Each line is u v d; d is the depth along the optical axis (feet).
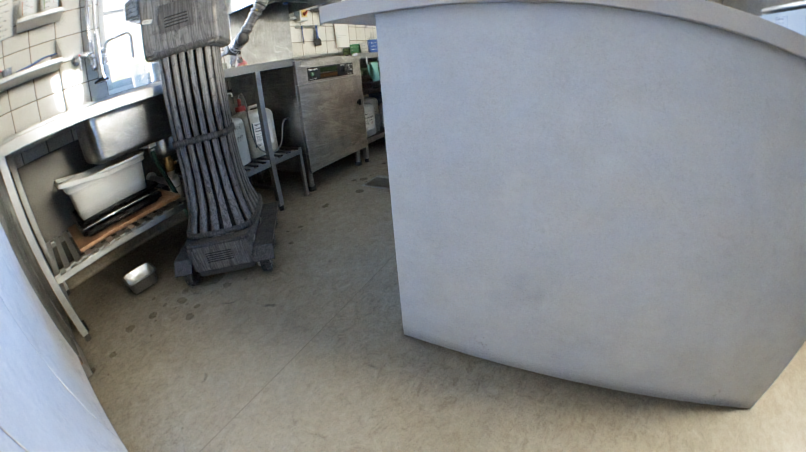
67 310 2.737
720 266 1.522
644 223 1.719
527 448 2.067
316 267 4.462
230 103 6.756
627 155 1.610
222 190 4.124
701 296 1.669
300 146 6.442
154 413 2.298
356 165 8.363
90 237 3.337
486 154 2.048
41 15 2.165
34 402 0.704
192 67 3.290
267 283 4.181
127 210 3.768
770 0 5.389
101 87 3.976
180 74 3.326
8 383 0.561
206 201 4.092
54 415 0.833
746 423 1.555
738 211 1.337
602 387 2.422
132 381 2.591
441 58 1.876
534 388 2.559
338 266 4.456
